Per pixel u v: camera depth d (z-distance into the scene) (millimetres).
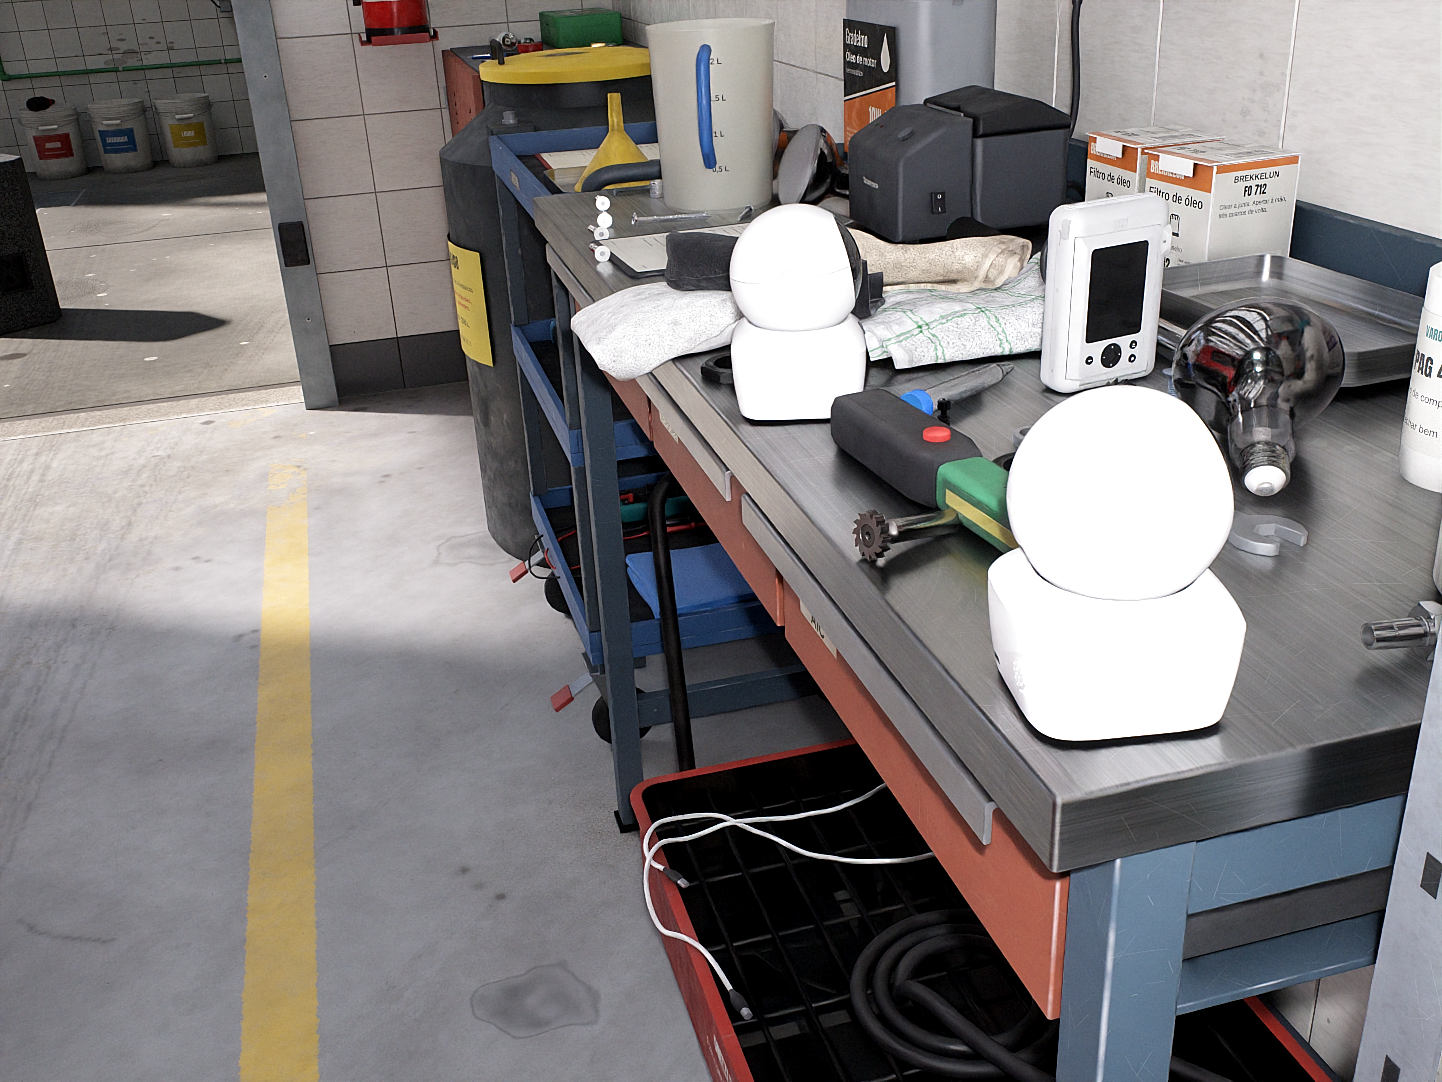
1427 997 529
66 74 7758
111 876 1966
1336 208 1126
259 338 4500
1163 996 583
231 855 1997
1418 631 587
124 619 2702
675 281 1061
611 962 1756
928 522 717
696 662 2441
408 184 3727
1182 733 552
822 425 894
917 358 980
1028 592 549
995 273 1057
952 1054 1282
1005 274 1054
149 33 7829
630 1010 1678
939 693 614
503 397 2691
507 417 2705
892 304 1042
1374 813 585
